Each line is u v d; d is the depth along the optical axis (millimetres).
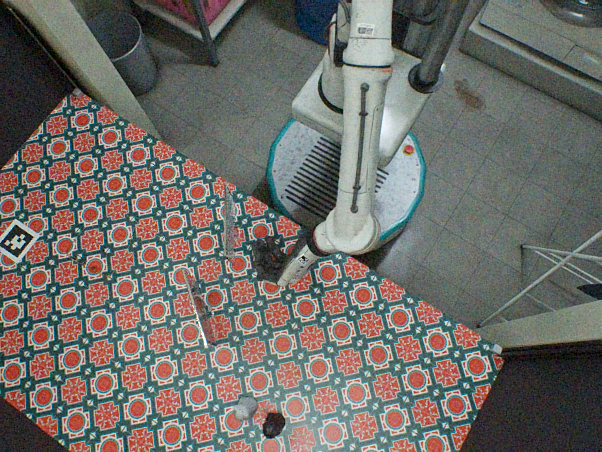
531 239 1954
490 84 2178
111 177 1225
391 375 1057
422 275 1925
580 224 1966
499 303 1881
